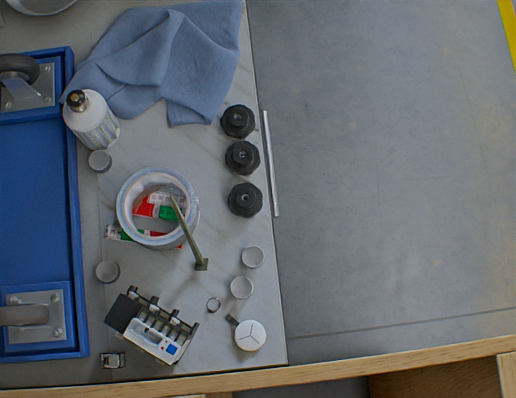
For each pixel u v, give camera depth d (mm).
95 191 847
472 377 800
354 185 1675
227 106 871
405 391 1180
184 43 871
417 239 1647
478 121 1716
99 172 845
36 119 854
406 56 1752
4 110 837
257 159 840
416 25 1772
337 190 1671
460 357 718
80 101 730
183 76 871
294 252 1637
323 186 1673
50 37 893
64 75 872
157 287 821
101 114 769
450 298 1617
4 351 795
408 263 1634
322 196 1668
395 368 715
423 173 1683
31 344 778
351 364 716
